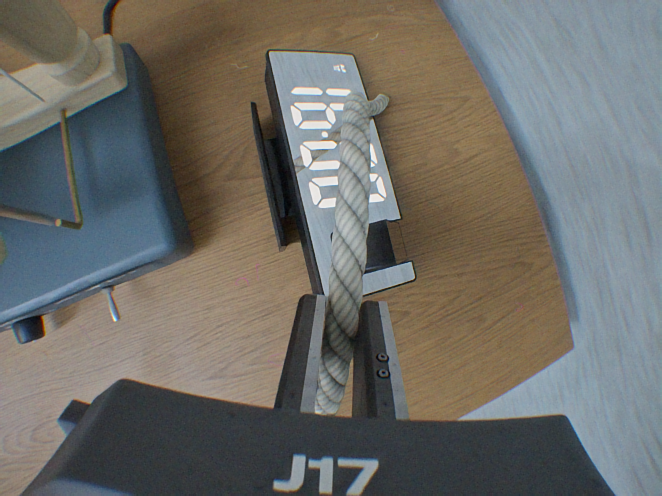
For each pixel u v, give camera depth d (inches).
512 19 10.17
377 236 8.77
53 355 9.98
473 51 13.29
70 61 6.60
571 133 10.00
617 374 10.69
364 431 2.17
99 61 7.48
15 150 8.16
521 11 9.59
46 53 5.93
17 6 4.95
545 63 9.76
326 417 2.26
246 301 10.73
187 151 10.93
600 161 9.16
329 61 10.35
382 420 2.26
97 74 7.46
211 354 10.51
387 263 8.70
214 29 11.35
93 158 8.36
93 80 7.49
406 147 11.51
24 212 5.35
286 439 2.07
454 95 11.85
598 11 7.29
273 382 10.59
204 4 11.42
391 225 9.45
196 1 11.40
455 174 11.58
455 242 11.39
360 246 4.28
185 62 11.17
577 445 1.99
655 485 10.55
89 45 6.84
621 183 8.60
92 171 8.33
